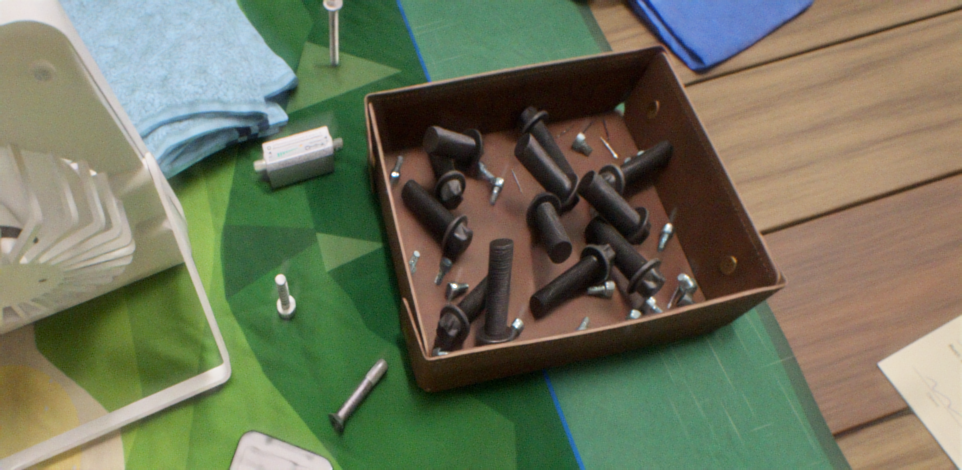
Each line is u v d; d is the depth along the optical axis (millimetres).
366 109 338
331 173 386
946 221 361
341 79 418
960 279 346
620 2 443
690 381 324
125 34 362
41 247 217
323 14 444
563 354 309
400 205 369
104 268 275
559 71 356
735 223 315
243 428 320
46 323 349
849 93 403
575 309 340
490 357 288
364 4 447
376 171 361
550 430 315
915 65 411
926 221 362
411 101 351
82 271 266
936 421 312
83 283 286
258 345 339
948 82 404
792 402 318
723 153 386
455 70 420
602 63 357
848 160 381
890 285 345
